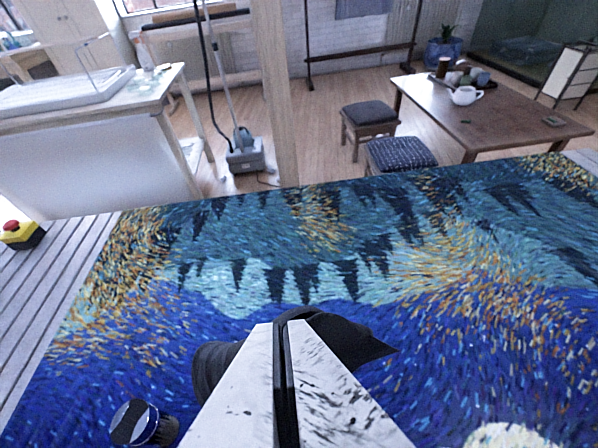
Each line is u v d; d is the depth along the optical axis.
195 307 0.580
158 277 0.650
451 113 1.586
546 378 0.419
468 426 0.389
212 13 2.755
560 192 0.694
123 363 0.512
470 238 0.624
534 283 0.530
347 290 0.567
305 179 2.045
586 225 0.612
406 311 0.521
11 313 0.625
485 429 0.385
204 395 0.156
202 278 0.632
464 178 0.776
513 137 1.339
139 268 0.677
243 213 0.779
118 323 0.574
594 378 0.411
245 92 3.564
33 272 0.711
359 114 1.933
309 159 2.235
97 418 0.452
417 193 0.754
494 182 0.749
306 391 0.062
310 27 3.318
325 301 0.555
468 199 0.714
